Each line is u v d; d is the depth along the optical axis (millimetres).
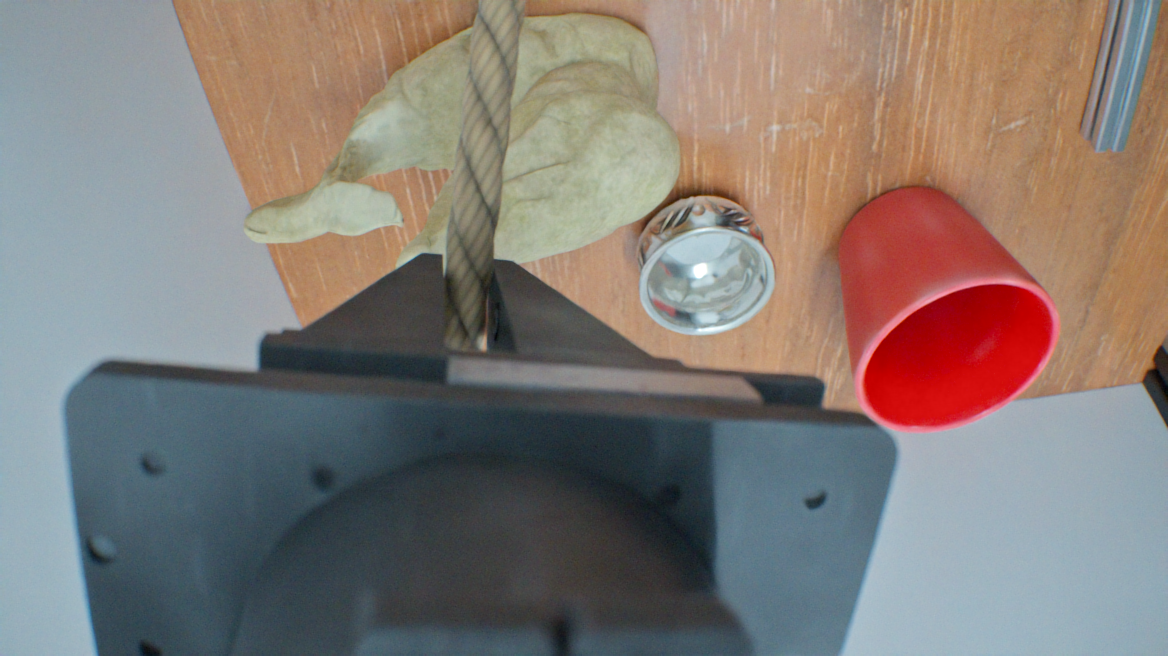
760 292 416
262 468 87
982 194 425
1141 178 415
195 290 350
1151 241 448
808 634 107
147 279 309
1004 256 360
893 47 365
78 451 82
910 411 417
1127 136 374
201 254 358
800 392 114
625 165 290
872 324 370
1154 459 493
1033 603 437
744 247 437
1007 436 526
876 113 390
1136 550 447
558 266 453
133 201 301
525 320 149
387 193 295
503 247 276
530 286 174
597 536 78
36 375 233
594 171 285
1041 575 449
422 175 408
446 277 186
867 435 99
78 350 258
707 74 375
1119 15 338
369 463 89
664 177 303
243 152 393
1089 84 375
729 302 428
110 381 81
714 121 393
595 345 141
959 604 445
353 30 352
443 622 51
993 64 369
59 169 251
